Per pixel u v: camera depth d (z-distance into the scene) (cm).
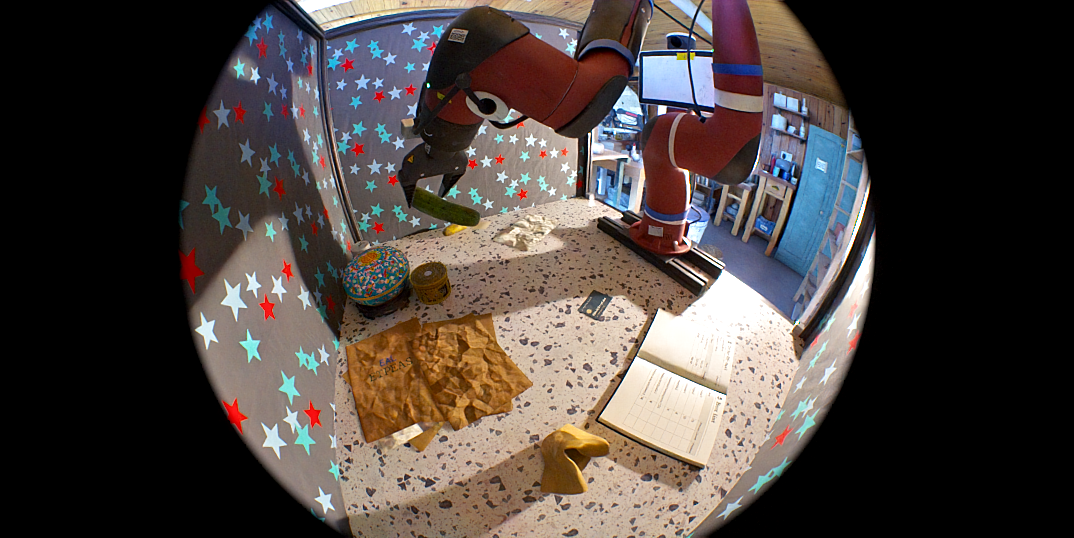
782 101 125.2
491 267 68.2
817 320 26.2
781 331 35.2
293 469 9.7
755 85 22.6
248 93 15.8
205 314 7.9
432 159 32.1
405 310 53.2
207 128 8.2
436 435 28.4
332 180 60.7
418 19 51.6
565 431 27.6
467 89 19.4
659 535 10.7
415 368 39.2
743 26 16.9
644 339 43.5
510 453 26.6
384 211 77.9
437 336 46.4
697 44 138.0
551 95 20.7
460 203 90.3
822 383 11.3
